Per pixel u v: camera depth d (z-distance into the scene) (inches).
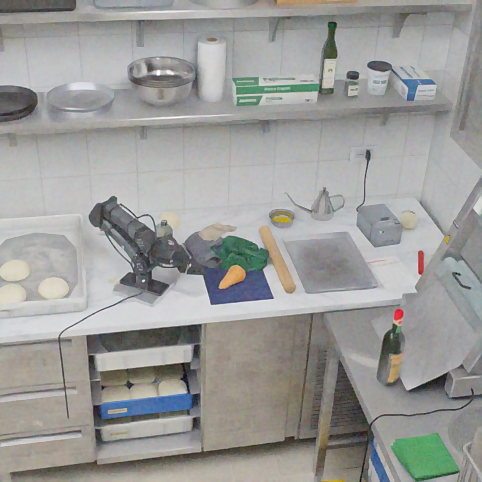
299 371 128.21
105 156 131.66
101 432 130.43
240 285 122.47
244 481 135.57
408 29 129.62
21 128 113.63
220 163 136.60
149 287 119.73
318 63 129.86
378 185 145.53
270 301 119.67
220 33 123.84
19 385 117.35
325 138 137.90
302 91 121.80
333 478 136.79
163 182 136.49
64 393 120.26
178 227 136.08
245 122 133.21
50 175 131.63
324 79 124.70
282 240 133.82
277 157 138.14
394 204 145.17
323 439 129.73
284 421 132.78
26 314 114.24
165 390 132.71
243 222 138.16
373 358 109.72
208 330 118.56
